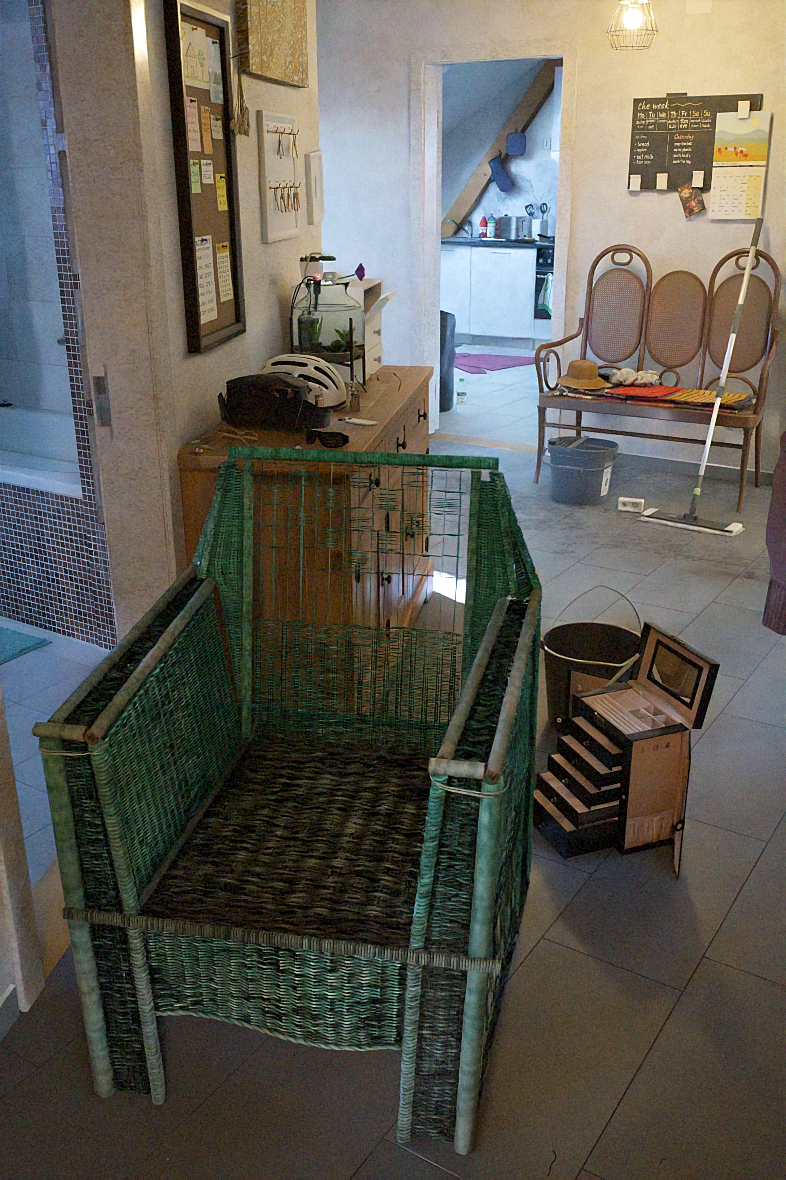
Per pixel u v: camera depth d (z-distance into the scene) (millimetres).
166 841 1884
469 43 5680
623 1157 1773
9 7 4047
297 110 3643
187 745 2001
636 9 5193
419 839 1932
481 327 9888
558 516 5057
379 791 2083
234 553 2201
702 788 2829
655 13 5154
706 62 5100
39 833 2648
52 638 3756
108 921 1746
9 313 4543
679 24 5112
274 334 3526
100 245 2461
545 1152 1782
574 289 5778
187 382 2783
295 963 1731
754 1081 1919
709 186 5239
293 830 1964
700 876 2476
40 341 4494
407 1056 1739
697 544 4671
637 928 2307
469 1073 1721
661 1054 1978
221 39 2834
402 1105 1775
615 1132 1819
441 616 3928
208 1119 1847
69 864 1738
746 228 5226
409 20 5817
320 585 2767
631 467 5887
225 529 2189
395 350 6486
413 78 5883
